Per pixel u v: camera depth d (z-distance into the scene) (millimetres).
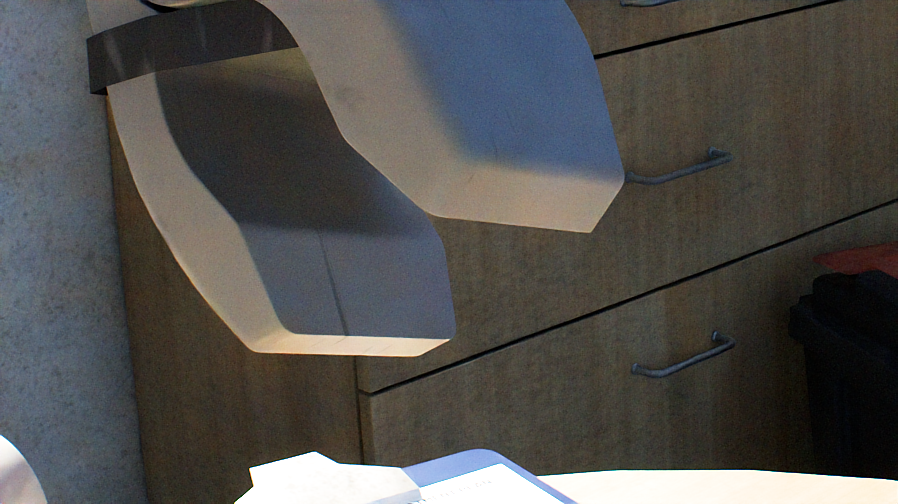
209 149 441
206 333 1923
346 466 952
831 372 2122
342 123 410
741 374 2175
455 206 406
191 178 429
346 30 410
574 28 467
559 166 426
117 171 1984
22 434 1945
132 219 1981
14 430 1937
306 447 1839
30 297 1937
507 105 421
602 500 956
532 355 1914
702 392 2126
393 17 406
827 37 2216
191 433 1981
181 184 431
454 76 410
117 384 2032
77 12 1941
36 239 1935
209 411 1948
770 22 2133
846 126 2266
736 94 2105
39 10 1906
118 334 2027
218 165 439
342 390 1780
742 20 2097
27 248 1928
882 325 2019
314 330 428
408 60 404
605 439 2013
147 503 2079
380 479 946
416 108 403
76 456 2000
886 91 2318
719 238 2114
